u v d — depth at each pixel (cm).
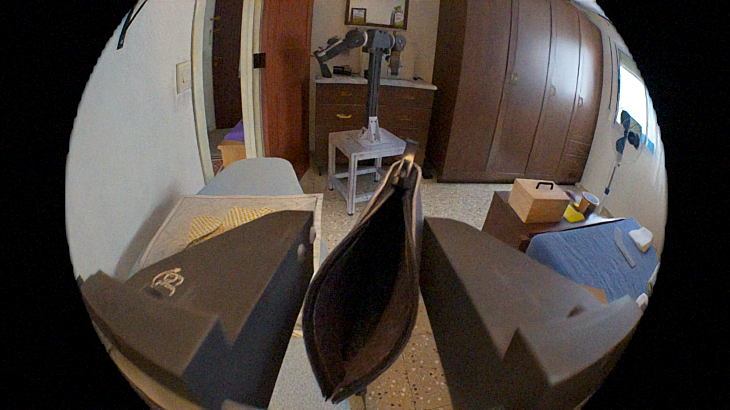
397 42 162.3
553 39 175.1
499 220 147.7
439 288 7.4
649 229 139.4
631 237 101.8
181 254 5.9
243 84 141.3
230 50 289.8
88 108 19.2
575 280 80.3
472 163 236.5
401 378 100.0
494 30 173.6
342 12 206.7
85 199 22.3
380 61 166.6
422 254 10.0
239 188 53.1
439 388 95.0
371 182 241.4
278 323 5.8
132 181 38.9
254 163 63.0
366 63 210.2
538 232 120.6
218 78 306.5
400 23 209.4
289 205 49.3
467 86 198.6
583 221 130.8
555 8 155.5
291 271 7.2
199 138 70.5
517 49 181.9
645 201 150.8
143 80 37.4
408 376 100.9
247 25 122.7
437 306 7.3
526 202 124.8
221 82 310.3
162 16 35.1
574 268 86.2
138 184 41.3
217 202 48.2
